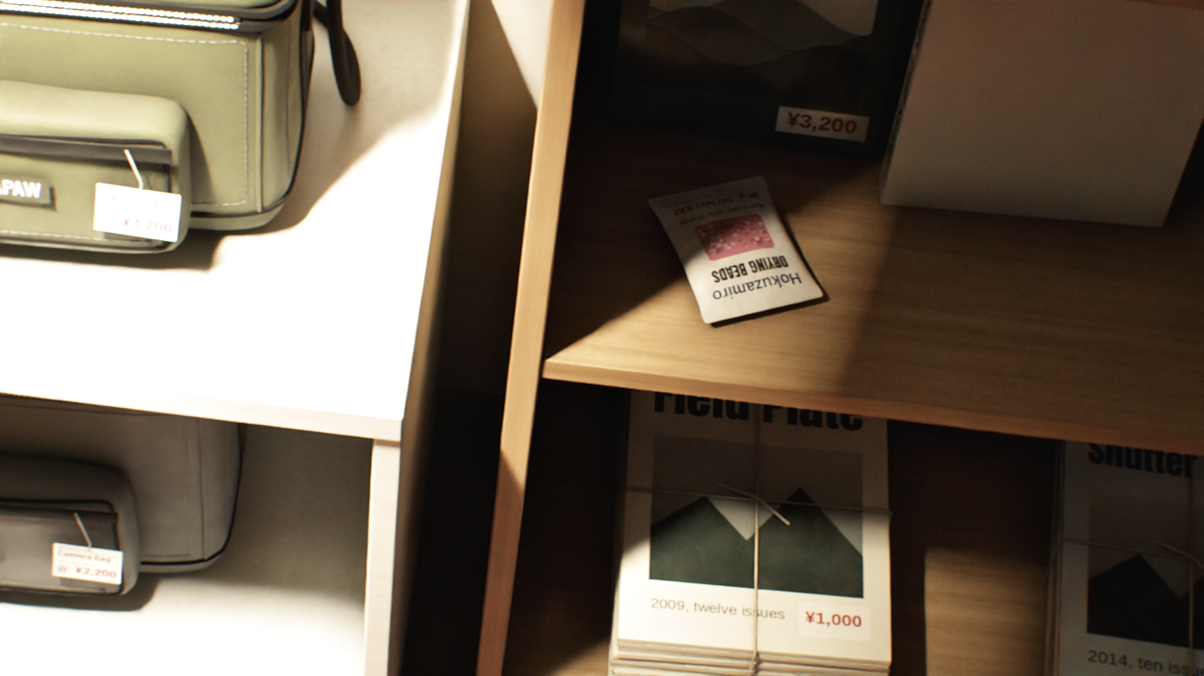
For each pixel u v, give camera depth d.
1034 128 1.850
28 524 1.995
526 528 2.205
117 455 1.986
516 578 2.175
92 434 1.967
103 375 1.689
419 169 1.816
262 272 1.751
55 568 2.026
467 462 2.362
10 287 1.724
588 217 1.883
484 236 2.178
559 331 1.821
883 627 2.089
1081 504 2.193
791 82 1.902
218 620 2.114
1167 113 1.835
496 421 2.363
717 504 2.145
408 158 1.821
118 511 1.991
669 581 2.097
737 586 2.100
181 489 2.025
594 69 1.969
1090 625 2.122
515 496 1.919
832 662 2.074
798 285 1.848
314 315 1.734
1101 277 1.894
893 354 1.835
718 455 2.174
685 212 1.874
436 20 1.901
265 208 1.735
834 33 1.875
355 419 1.695
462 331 2.273
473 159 2.109
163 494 2.028
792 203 1.909
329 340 1.723
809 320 1.846
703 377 1.808
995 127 1.850
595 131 1.933
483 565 2.299
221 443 2.005
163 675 2.079
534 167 1.655
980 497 2.265
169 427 1.962
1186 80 1.809
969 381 1.827
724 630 2.074
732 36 1.881
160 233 1.678
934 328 1.852
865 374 1.822
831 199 1.914
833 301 1.858
